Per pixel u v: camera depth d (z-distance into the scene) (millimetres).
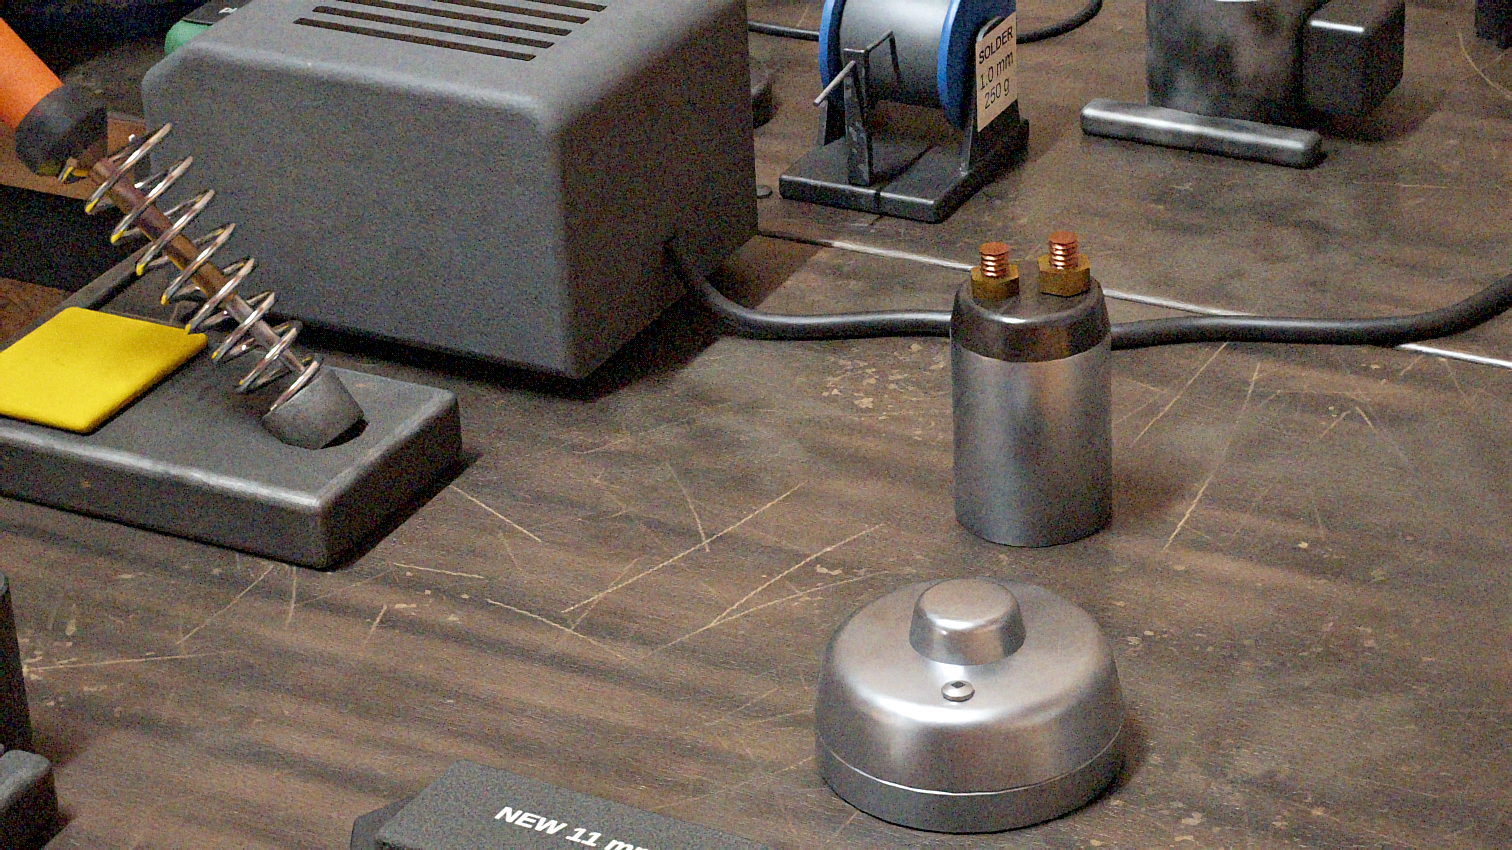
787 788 928
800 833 911
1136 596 1000
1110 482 1035
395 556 1037
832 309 1158
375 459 1043
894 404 1101
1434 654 968
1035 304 1004
